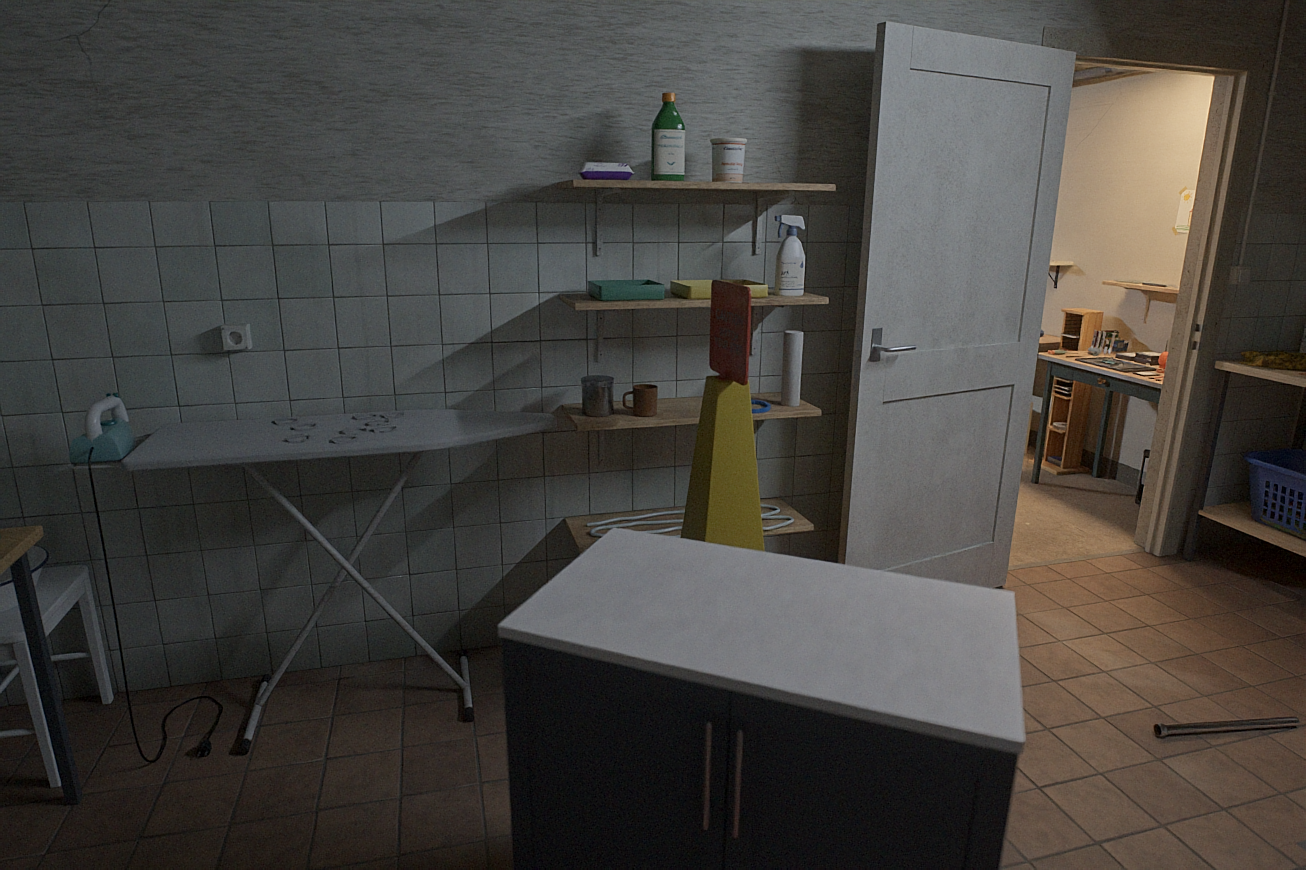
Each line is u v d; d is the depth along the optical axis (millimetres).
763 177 2628
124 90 2097
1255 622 2990
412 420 2351
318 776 2153
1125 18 2831
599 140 2459
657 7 2402
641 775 1302
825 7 2537
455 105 2325
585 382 2464
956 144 2597
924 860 1147
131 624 2458
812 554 3066
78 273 2178
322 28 2183
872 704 1122
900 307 2654
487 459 2627
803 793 1195
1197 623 2984
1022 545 3684
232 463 2021
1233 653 2779
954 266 2724
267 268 2304
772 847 1240
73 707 2427
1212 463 3516
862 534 2812
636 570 1535
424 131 2321
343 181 2298
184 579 2467
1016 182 2766
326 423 2312
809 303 2484
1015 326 2940
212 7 2101
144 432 2328
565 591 1448
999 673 1198
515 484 2675
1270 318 3388
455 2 2254
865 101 2653
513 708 1364
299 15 2160
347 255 2352
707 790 1219
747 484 2202
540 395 2619
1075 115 4690
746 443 2181
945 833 1123
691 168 2557
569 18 2345
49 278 2162
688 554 1607
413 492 2590
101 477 2328
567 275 2541
